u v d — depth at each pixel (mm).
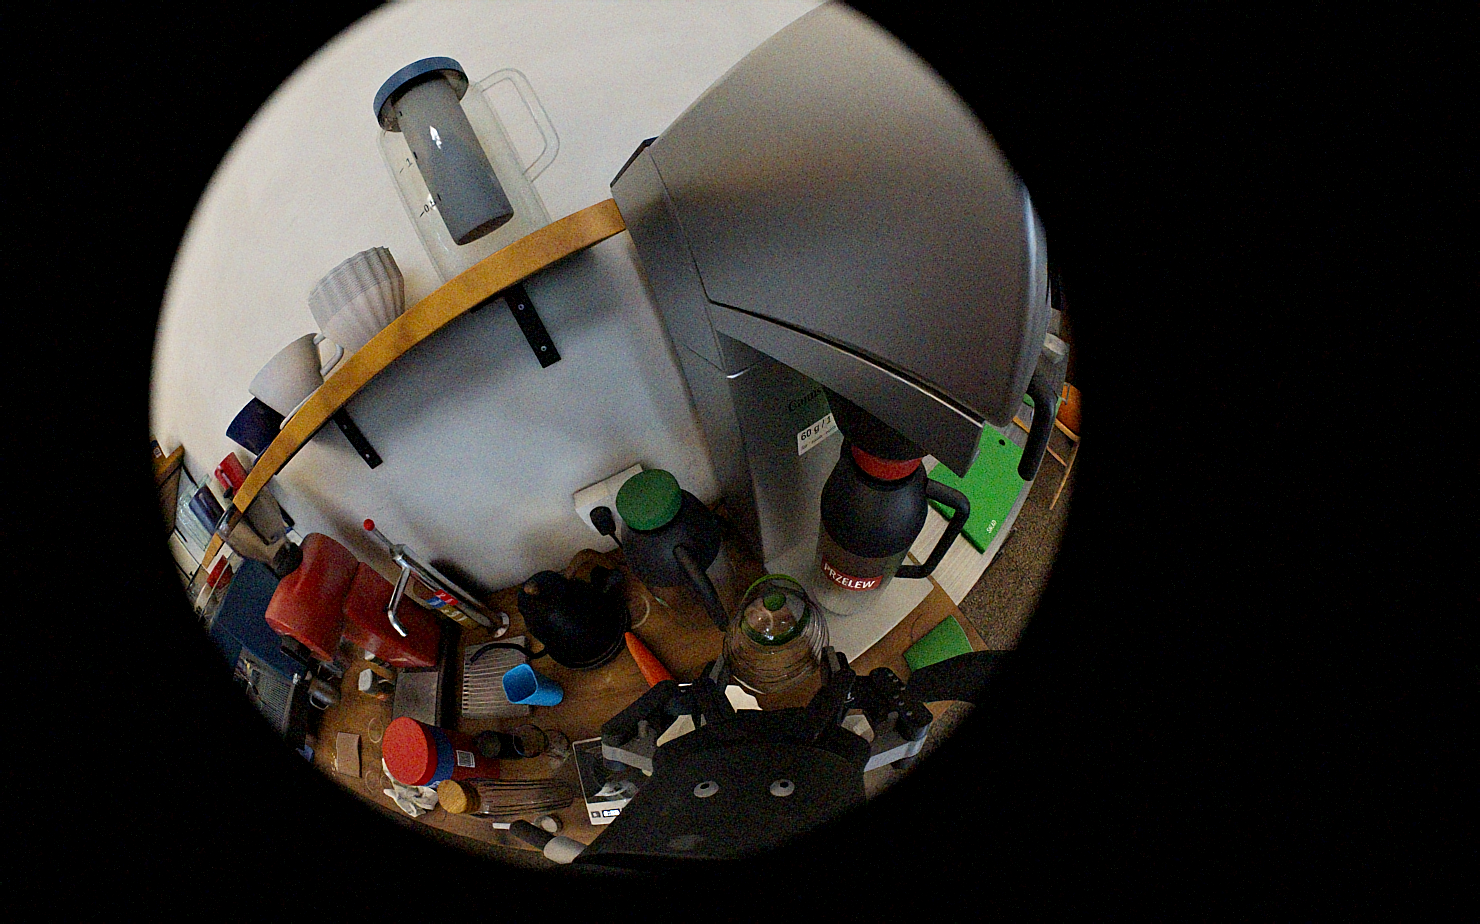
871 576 230
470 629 573
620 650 438
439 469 488
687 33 233
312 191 237
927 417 74
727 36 234
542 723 350
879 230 63
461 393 440
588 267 400
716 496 641
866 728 162
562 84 267
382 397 412
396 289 266
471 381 436
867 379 101
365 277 225
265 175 175
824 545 281
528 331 413
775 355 171
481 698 408
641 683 378
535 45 223
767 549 416
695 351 326
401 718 252
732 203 130
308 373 247
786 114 64
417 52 176
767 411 294
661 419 527
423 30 151
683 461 578
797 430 316
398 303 274
